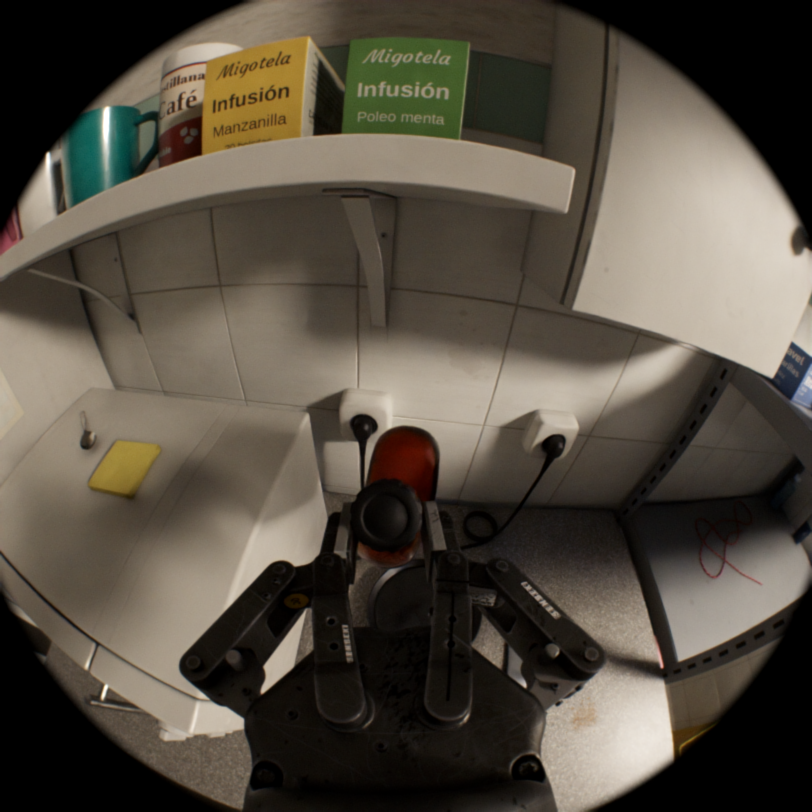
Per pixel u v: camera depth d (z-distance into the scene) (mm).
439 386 444
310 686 61
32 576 129
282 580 97
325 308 380
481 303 362
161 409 350
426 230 312
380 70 97
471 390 445
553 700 58
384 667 69
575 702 291
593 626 392
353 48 88
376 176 99
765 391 251
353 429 437
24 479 204
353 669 62
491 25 144
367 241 223
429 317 380
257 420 353
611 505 612
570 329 370
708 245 152
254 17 127
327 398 472
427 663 70
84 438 275
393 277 350
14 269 103
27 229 117
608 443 491
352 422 449
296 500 347
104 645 123
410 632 82
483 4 124
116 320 390
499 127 229
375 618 400
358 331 400
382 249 326
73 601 136
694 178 123
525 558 507
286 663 297
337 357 425
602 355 388
